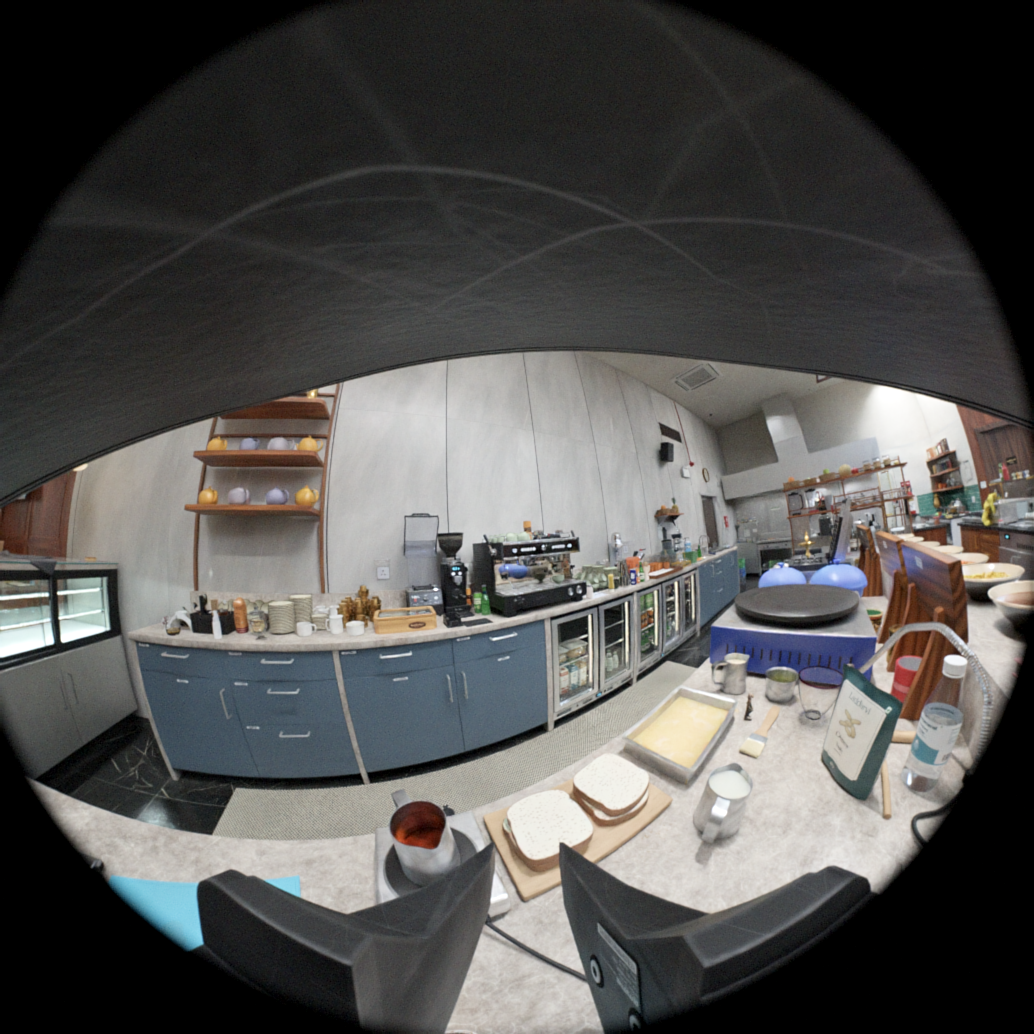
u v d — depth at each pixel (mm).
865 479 2295
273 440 1324
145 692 438
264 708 774
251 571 1310
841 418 2652
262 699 784
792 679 314
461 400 2263
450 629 1310
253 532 1360
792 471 3397
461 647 1297
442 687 1205
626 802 202
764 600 543
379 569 1723
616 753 350
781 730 231
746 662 411
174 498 1071
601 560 2677
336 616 1209
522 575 1770
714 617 2858
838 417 2713
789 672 330
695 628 2430
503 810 243
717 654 543
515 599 1499
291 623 1065
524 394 2608
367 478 1799
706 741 292
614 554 2670
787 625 405
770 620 456
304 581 1477
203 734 553
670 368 3470
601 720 1436
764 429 4431
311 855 116
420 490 1966
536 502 2422
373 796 795
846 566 523
